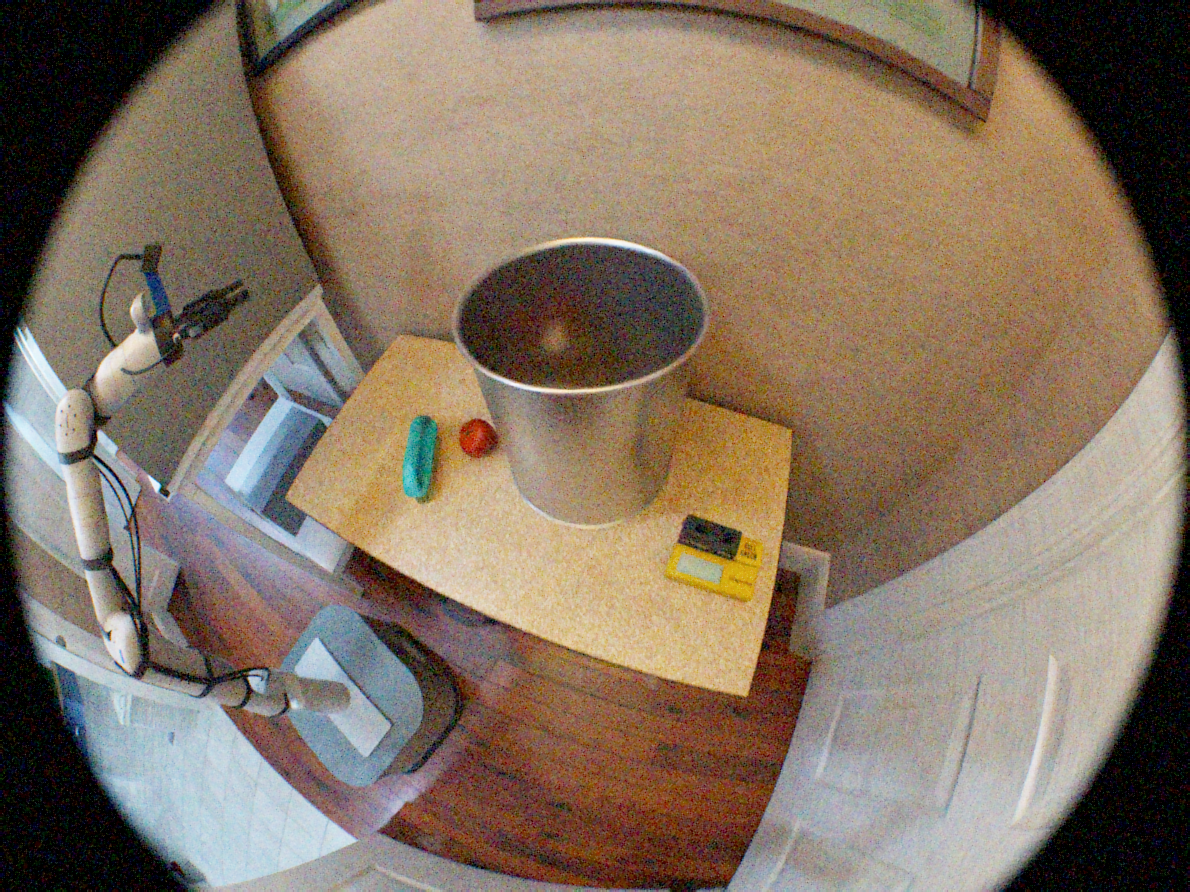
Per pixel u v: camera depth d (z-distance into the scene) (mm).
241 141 308
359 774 645
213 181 304
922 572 556
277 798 686
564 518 578
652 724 995
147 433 353
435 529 589
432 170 477
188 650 289
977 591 380
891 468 673
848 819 441
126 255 123
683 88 294
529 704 1036
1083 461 186
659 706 1026
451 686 1006
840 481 779
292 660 797
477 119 388
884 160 261
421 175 488
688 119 329
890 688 595
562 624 513
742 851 707
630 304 530
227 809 535
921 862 168
